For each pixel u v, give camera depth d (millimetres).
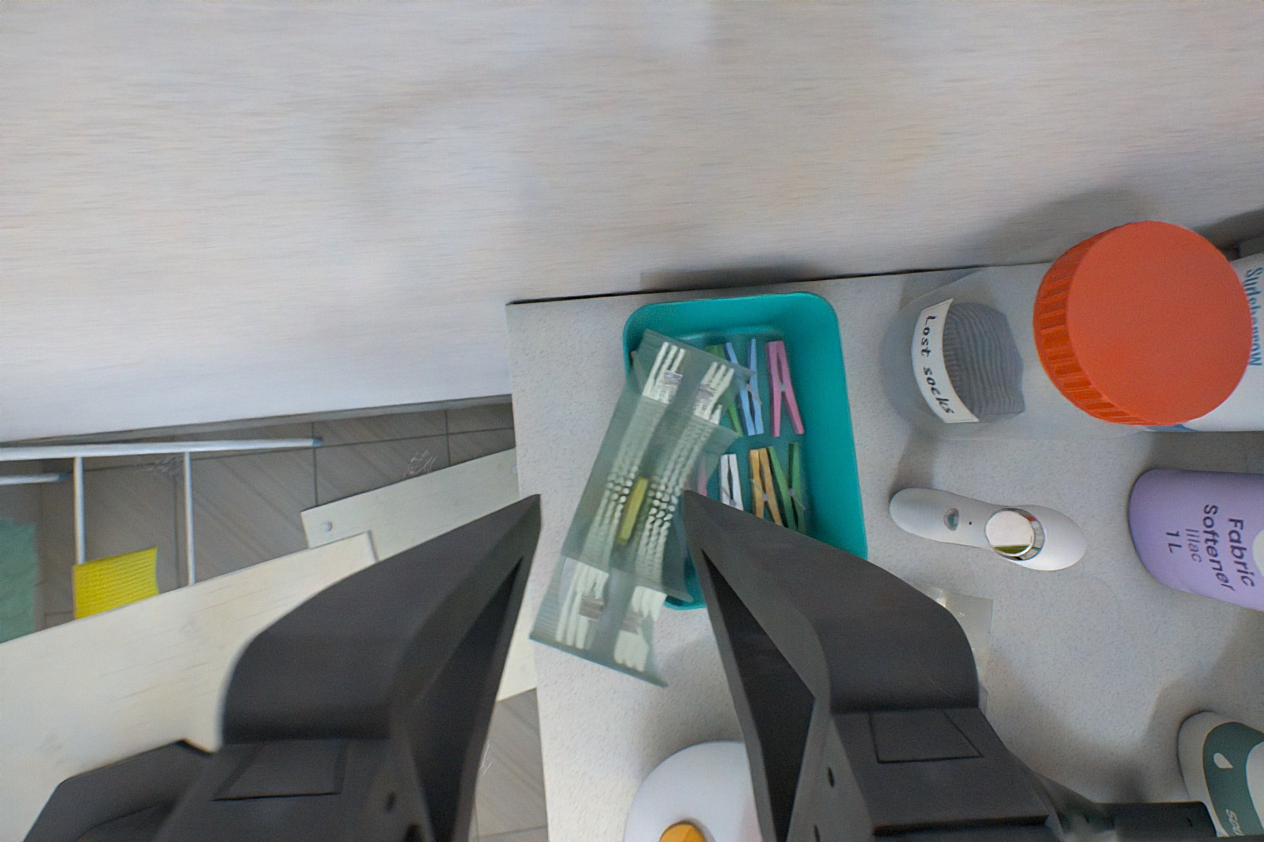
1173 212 384
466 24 150
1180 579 432
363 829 57
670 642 420
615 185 255
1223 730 427
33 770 421
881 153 250
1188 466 472
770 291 450
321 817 56
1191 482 421
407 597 79
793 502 426
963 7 163
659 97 191
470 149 212
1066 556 274
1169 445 472
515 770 1252
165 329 415
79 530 794
